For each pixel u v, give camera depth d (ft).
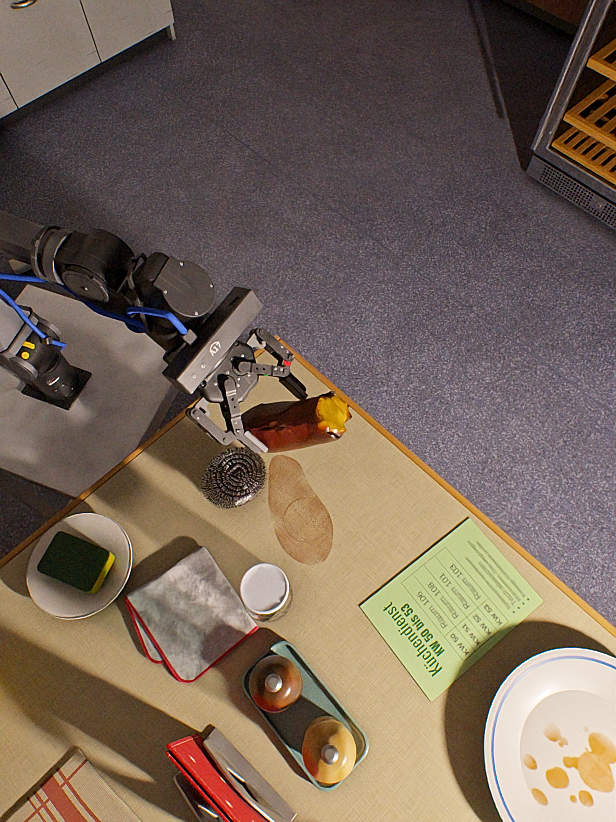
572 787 2.295
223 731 2.407
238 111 7.745
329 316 6.261
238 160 7.333
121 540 2.709
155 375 3.291
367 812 2.278
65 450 3.092
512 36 8.408
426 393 5.834
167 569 2.702
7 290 6.459
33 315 2.825
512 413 5.726
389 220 6.862
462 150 7.373
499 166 7.241
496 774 2.271
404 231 6.784
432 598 2.628
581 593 4.963
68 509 2.836
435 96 7.840
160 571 2.698
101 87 7.992
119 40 7.791
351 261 6.594
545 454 5.530
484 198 7.003
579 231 6.758
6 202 7.052
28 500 4.196
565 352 6.031
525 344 6.079
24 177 7.237
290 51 8.304
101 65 8.029
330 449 2.961
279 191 7.088
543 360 5.991
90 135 7.565
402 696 2.458
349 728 2.393
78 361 3.337
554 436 5.612
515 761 2.325
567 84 5.989
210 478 2.688
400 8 8.739
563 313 6.248
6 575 2.697
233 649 2.546
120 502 2.848
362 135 7.515
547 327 6.171
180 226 6.853
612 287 6.395
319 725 1.972
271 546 2.745
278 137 7.513
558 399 5.789
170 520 2.805
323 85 7.964
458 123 7.598
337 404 2.281
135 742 2.392
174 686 2.483
